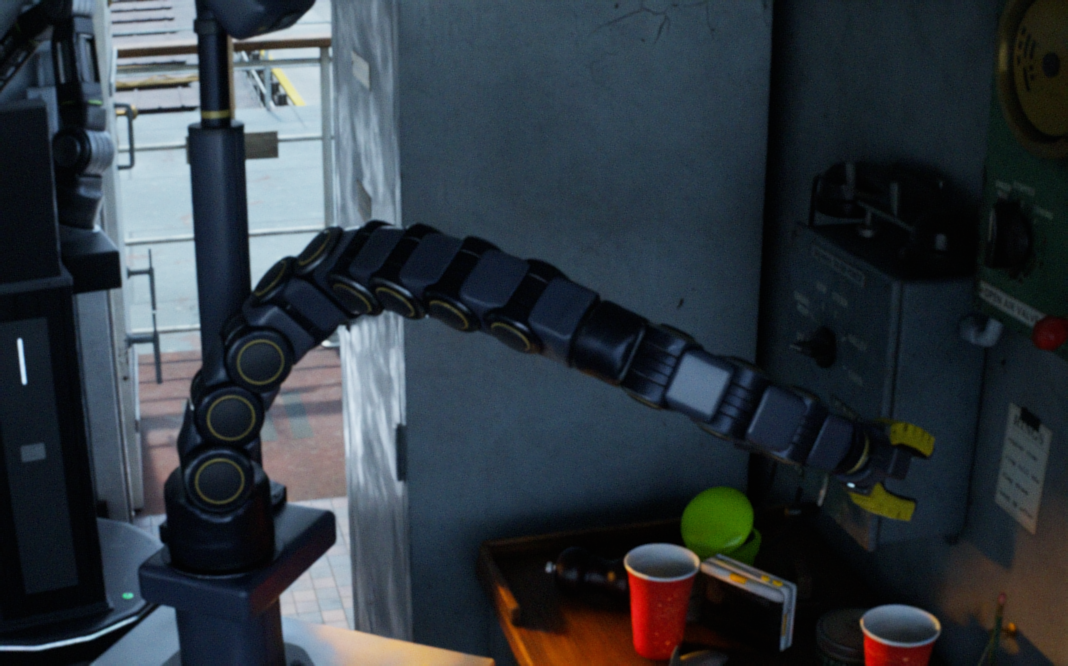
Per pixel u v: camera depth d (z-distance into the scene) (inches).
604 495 75.90
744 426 41.02
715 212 72.38
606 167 70.08
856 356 56.74
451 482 73.29
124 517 147.43
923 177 59.48
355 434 90.68
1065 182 42.80
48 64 131.25
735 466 77.49
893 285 53.42
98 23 136.27
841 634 59.72
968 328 54.28
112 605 114.08
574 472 74.98
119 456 145.20
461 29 66.01
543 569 68.65
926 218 53.27
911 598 63.23
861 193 58.73
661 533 71.59
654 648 60.59
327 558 144.43
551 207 69.99
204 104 50.16
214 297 51.96
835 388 58.78
